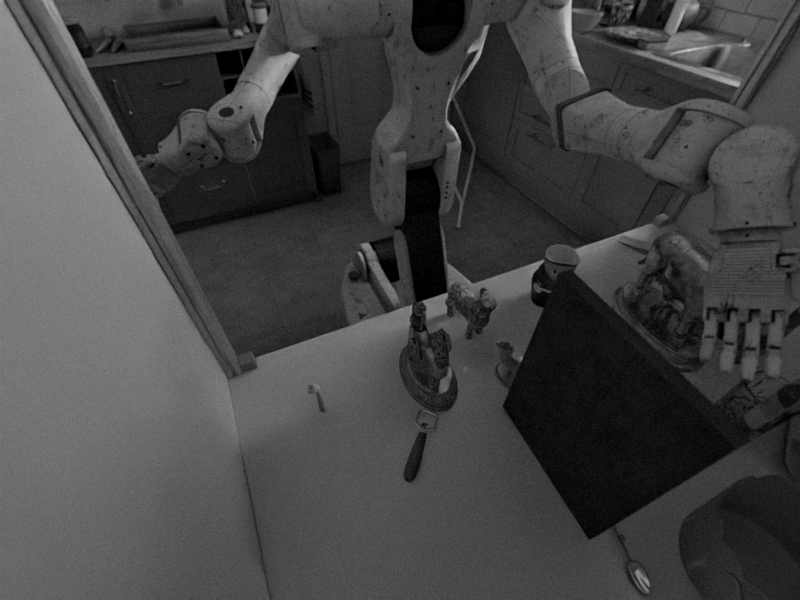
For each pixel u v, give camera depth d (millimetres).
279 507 615
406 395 749
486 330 857
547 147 2105
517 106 2269
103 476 244
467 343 833
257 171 2186
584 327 463
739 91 869
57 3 1716
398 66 780
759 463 657
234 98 786
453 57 792
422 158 960
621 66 1651
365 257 1417
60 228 297
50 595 173
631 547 575
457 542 581
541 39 765
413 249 1103
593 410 489
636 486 455
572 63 757
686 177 491
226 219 2342
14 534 165
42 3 343
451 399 724
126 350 342
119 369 316
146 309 431
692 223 1076
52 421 213
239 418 719
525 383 628
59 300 261
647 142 540
